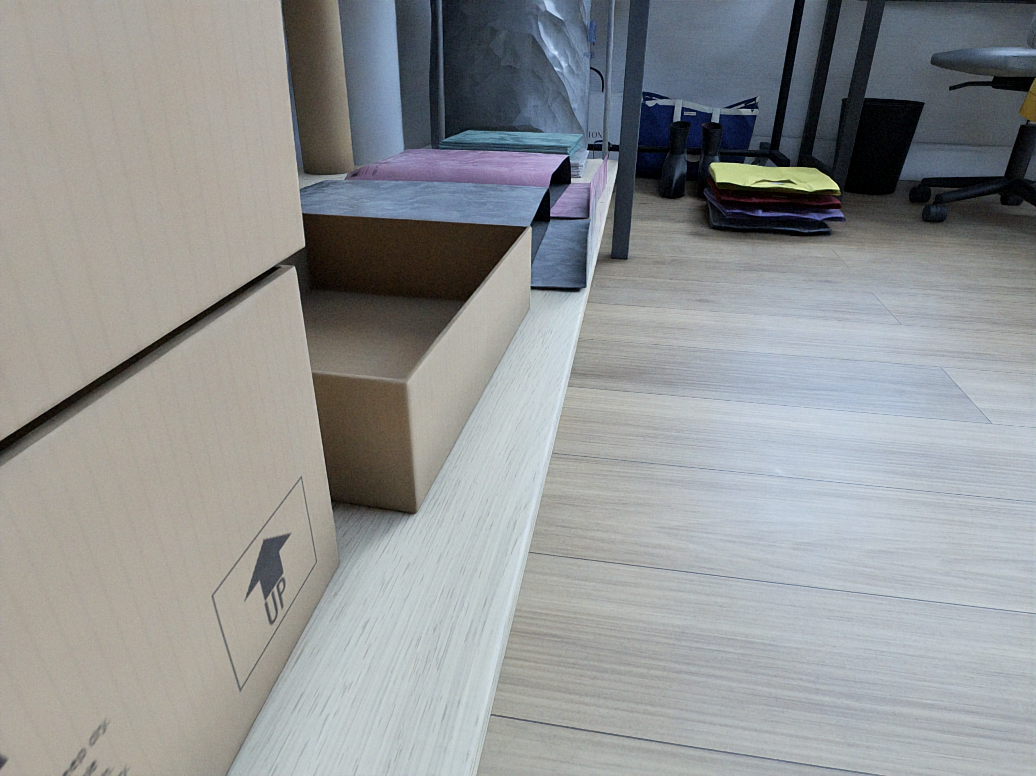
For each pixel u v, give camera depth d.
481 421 0.439
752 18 2.423
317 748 0.233
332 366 0.506
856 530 0.675
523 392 0.476
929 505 0.713
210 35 0.173
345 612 0.289
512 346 0.549
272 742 0.234
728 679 0.514
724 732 0.473
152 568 0.177
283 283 0.238
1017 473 0.769
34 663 0.139
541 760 0.453
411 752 0.232
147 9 0.148
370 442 0.335
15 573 0.133
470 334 0.420
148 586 0.176
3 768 0.133
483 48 1.553
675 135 2.227
